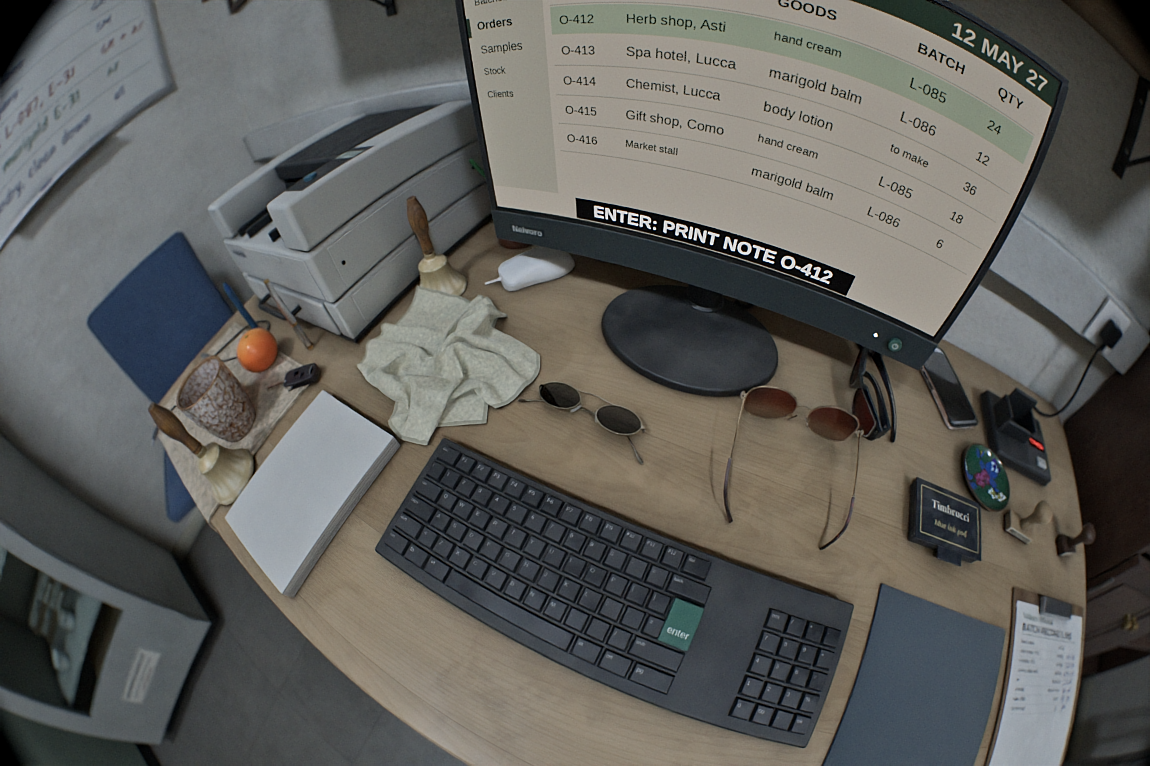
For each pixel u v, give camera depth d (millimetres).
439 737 245
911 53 140
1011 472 340
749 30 193
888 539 322
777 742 223
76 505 485
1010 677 194
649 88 268
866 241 280
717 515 356
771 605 284
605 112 302
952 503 317
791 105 227
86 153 289
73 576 326
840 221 281
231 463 363
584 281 559
